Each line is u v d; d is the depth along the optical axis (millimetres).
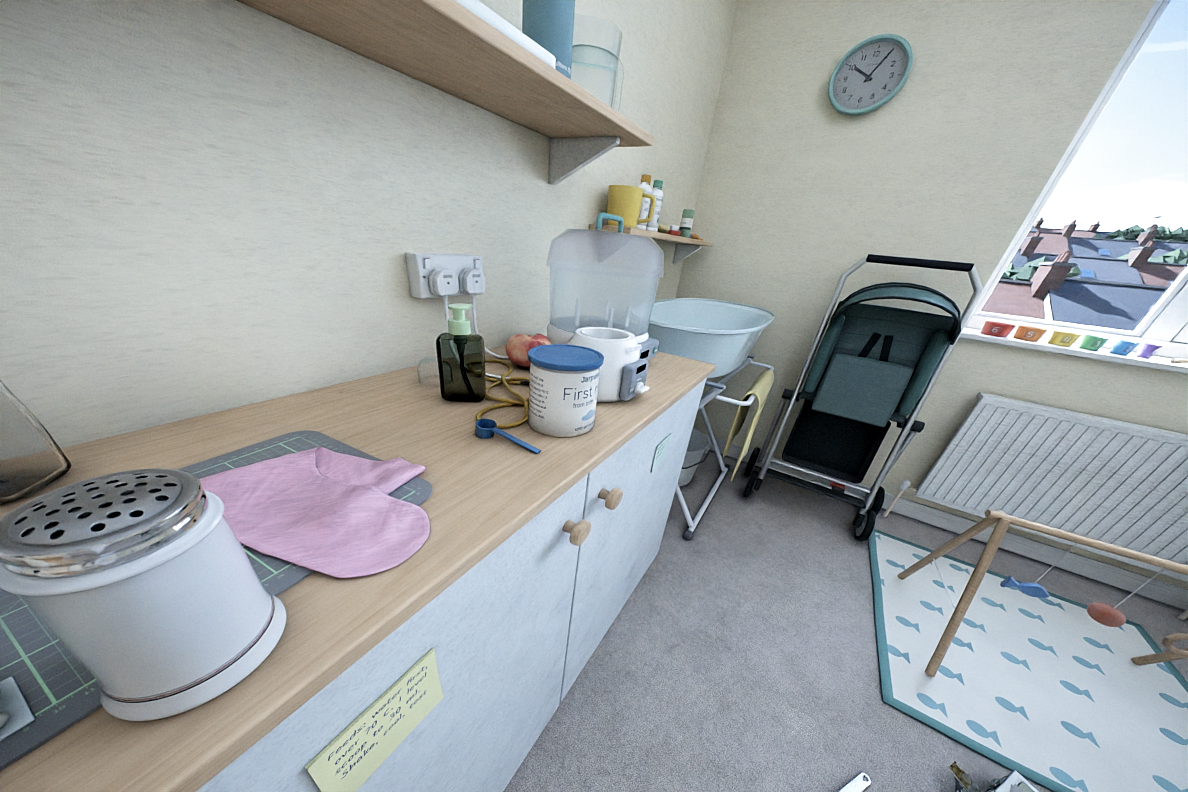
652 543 1109
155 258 420
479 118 684
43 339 377
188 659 191
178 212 423
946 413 1485
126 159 382
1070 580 1418
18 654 217
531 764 775
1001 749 877
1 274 346
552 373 474
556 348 534
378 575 291
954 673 1035
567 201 960
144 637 173
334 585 279
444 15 391
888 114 1267
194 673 196
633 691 920
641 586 1206
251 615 216
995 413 1342
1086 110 1065
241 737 197
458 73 535
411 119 590
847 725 897
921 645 1103
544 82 535
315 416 507
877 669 1030
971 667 1056
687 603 1165
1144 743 918
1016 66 1099
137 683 184
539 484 416
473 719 466
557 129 762
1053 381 1299
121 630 166
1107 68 1024
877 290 1255
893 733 891
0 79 316
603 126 711
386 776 346
